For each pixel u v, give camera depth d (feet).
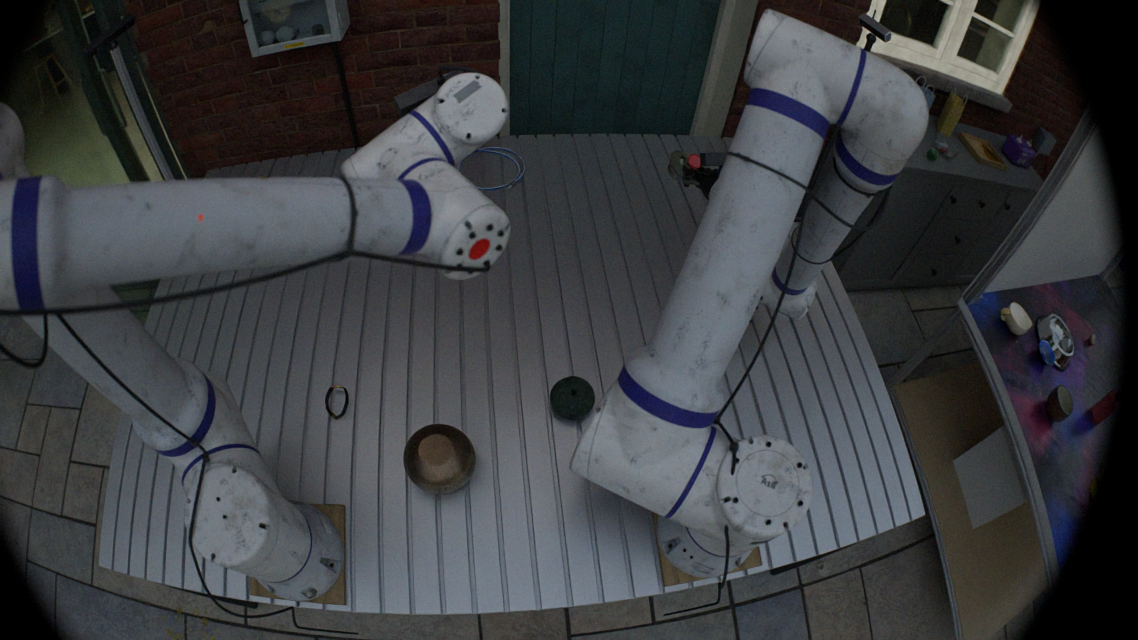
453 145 2.196
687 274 2.236
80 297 1.356
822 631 4.644
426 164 2.020
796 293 3.286
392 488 3.096
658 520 2.952
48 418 5.599
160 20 4.186
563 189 4.766
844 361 3.740
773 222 2.013
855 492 3.091
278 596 2.562
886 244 6.579
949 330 4.758
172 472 2.991
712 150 5.191
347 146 6.316
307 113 5.806
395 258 1.748
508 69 6.386
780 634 4.684
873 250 6.673
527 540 2.947
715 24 6.104
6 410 5.481
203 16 4.356
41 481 4.940
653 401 2.260
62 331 1.310
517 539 2.949
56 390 5.901
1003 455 4.154
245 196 1.320
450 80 2.110
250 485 2.096
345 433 3.292
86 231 0.935
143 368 1.760
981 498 4.439
